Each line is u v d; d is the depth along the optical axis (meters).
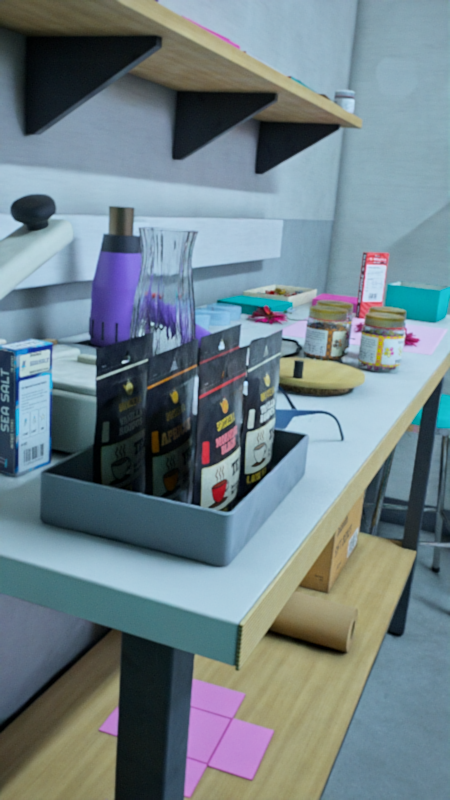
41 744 1.220
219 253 1.669
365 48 2.555
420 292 1.748
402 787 1.553
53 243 0.785
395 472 2.829
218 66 1.164
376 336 1.147
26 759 1.185
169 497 0.551
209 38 1.031
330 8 2.276
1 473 0.644
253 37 1.778
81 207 1.242
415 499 1.995
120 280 1.094
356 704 1.402
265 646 1.537
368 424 0.878
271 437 0.652
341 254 2.734
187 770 1.185
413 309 1.763
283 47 1.969
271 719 1.321
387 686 1.880
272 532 0.569
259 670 1.457
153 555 0.518
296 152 1.875
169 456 0.546
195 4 1.487
